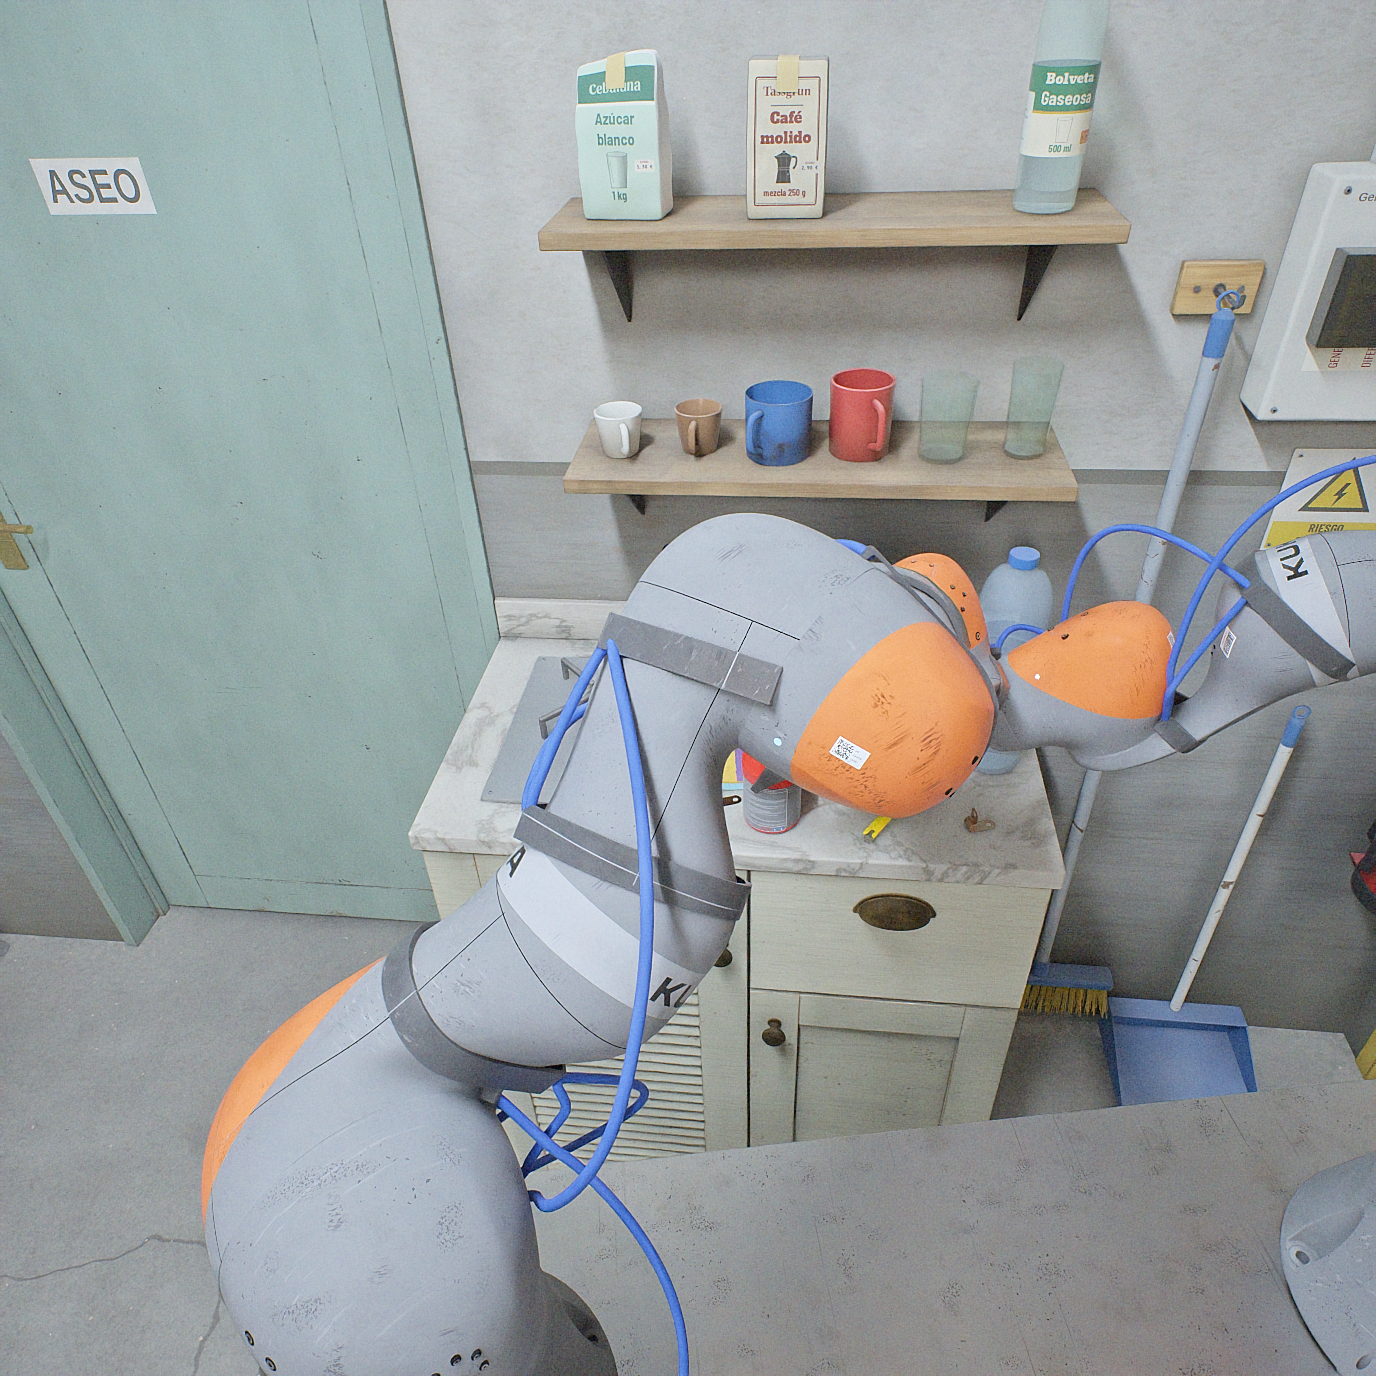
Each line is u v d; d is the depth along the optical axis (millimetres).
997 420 1332
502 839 1260
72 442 1644
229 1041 2081
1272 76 1074
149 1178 1854
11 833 2109
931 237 1041
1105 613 977
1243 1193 938
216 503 1683
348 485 1632
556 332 1329
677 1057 1528
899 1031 1413
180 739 2037
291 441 1596
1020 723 1014
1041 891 1210
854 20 1085
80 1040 2098
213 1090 1992
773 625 540
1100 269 1206
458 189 1236
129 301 1487
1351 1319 812
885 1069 1486
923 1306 870
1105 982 1882
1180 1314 859
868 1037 1443
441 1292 514
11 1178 1866
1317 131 1099
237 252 1424
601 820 545
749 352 1314
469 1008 548
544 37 1128
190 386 1559
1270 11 1041
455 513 1638
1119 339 1252
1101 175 1147
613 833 542
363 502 1649
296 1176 531
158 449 1633
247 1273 520
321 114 1303
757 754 576
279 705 1948
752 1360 842
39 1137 1928
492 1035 550
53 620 1880
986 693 573
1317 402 1198
